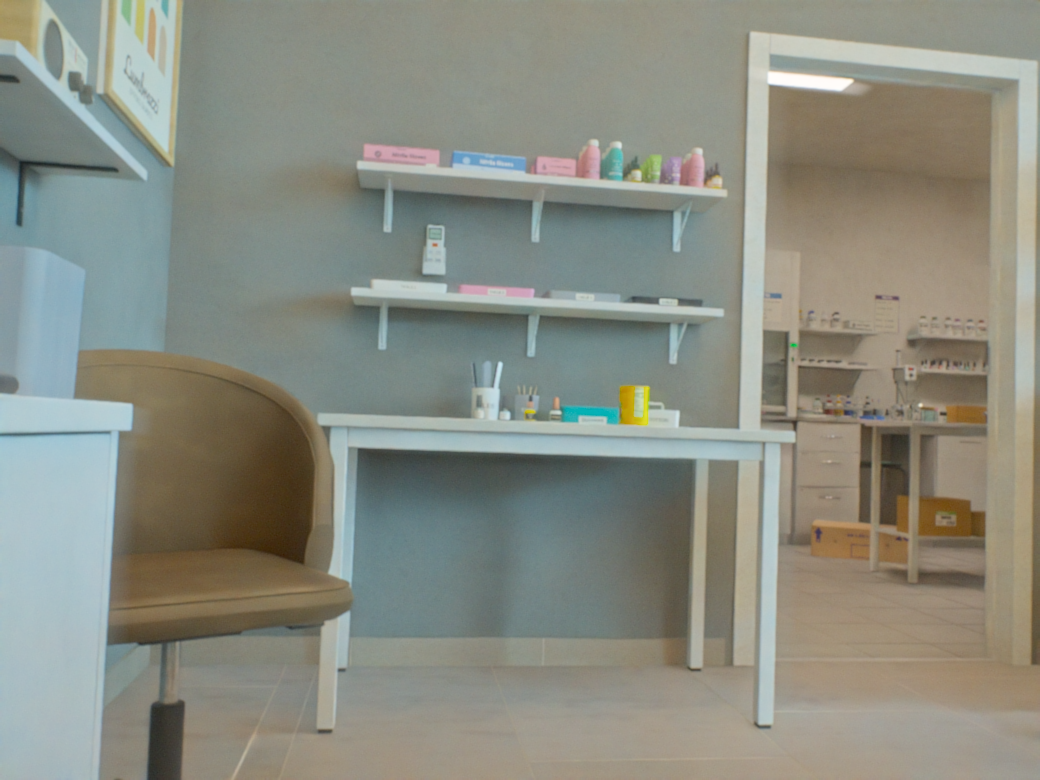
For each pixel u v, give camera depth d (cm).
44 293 71.6
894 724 233.1
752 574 289.0
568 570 281.9
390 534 274.5
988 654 311.1
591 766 196.0
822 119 595.8
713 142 294.4
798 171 695.6
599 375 285.8
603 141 289.1
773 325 618.8
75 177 190.5
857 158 675.1
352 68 278.6
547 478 282.1
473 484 278.7
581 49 289.3
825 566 521.5
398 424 212.9
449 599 276.2
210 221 270.6
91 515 78.0
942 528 474.6
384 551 274.0
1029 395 305.5
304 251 274.2
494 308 272.0
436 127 281.6
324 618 128.8
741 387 291.0
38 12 129.6
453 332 279.7
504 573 279.0
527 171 285.1
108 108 209.3
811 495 621.1
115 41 208.4
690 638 278.6
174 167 269.8
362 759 195.1
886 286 702.2
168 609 115.0
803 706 245.9
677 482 288.0
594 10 290.4
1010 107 313.7
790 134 627.5
